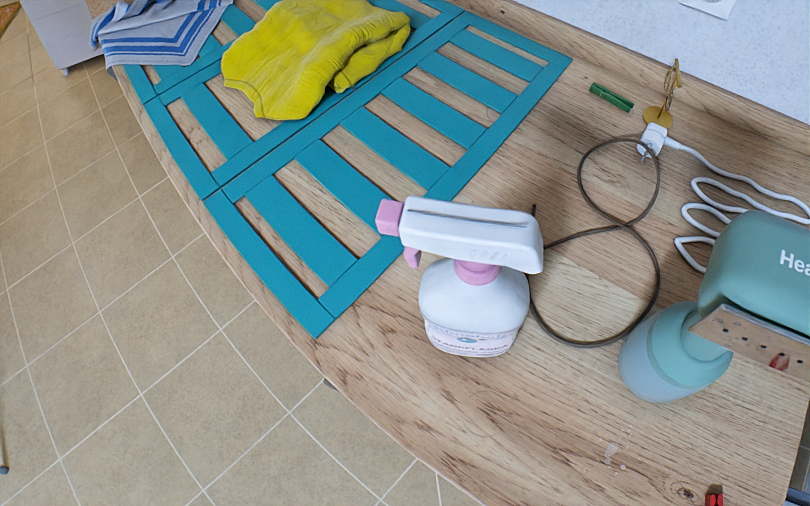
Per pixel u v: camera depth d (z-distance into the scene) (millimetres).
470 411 274
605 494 206
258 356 856
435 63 672
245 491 538
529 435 256
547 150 541
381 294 366
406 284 378
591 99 625
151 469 507
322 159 498
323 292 359
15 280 772
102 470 454
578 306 364
